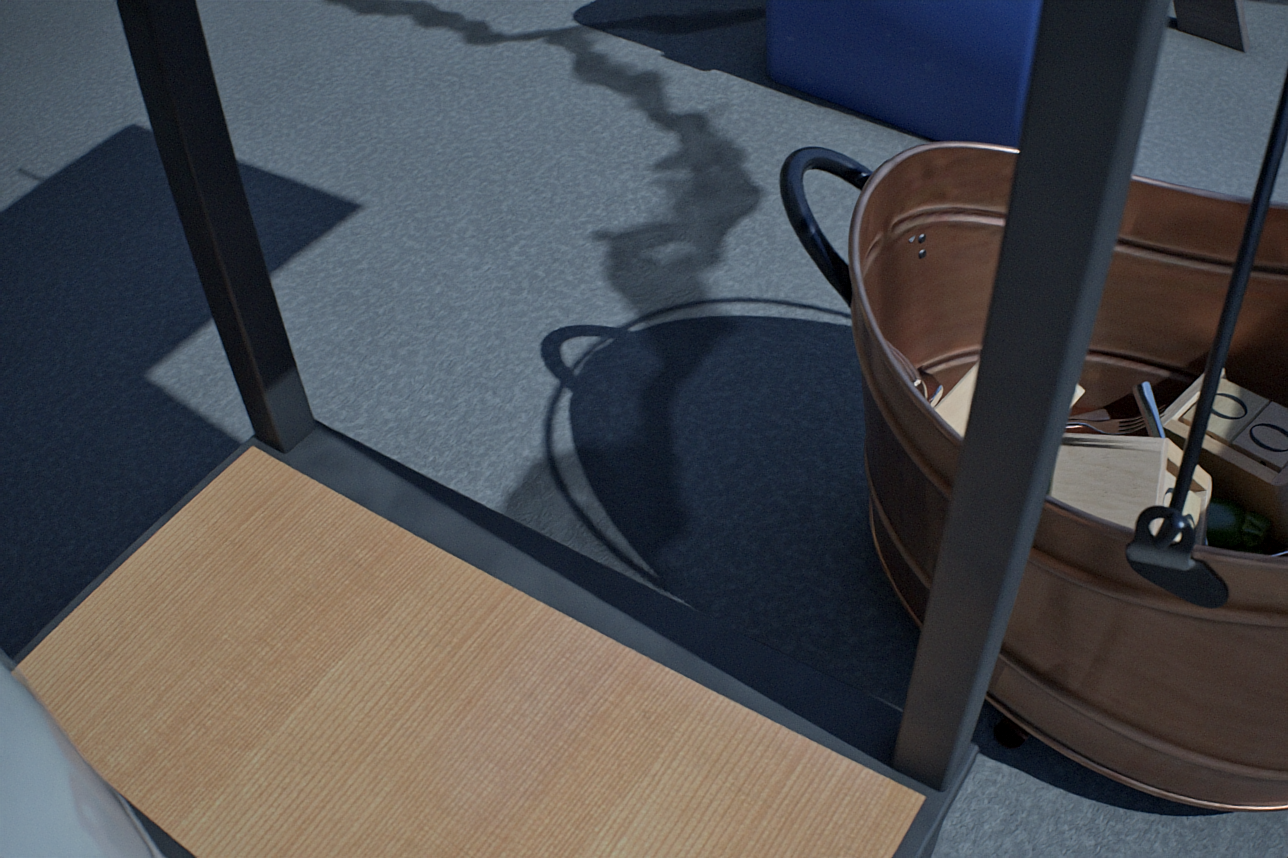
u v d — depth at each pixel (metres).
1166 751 0.637
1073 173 0.313
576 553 0.658
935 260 0.797
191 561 0.647
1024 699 0.696
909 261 0.780
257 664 0.600
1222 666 0.566
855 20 1.211
